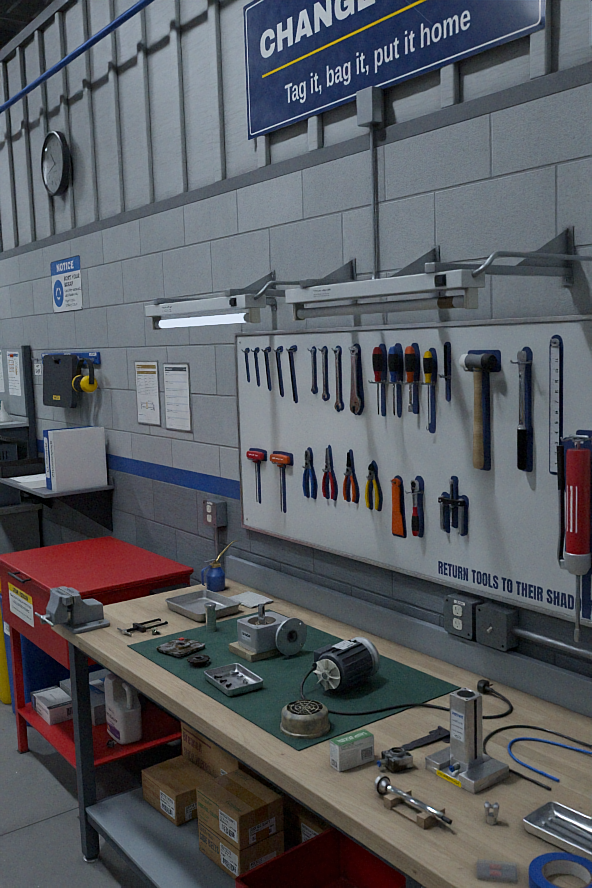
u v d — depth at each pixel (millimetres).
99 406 4364
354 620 2773
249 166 3140
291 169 2890
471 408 2318
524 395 2148
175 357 3668
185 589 3266
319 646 2602
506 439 2231
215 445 3467
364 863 2488
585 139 1983
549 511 2142
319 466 2890
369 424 2663
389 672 2382
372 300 2625
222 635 2727
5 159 5229
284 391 3013
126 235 3935
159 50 3591
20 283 5135
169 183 3629
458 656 2409
